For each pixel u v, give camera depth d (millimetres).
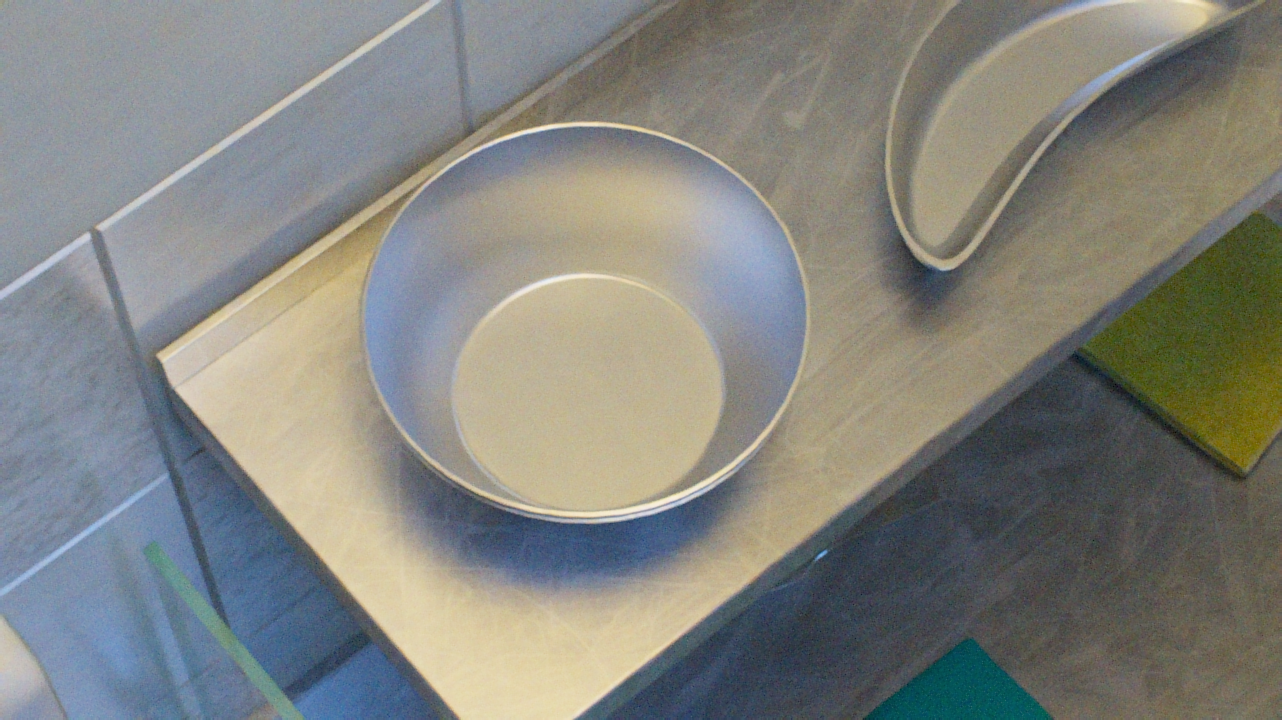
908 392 1465
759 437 1352
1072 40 1555
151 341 1446
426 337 1435
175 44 1282
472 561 1424
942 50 1527
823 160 1525
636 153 1435
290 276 1463
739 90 1544
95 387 1442
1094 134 1532
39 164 1278
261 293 1456
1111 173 1521
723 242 1439
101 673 1682
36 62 1223
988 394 1465
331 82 1385
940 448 1469
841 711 1983
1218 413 2068
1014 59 1550
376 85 1415
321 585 1805
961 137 1528
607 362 1462
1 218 1288
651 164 1436
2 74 1213
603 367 1461
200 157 1359
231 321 1455
